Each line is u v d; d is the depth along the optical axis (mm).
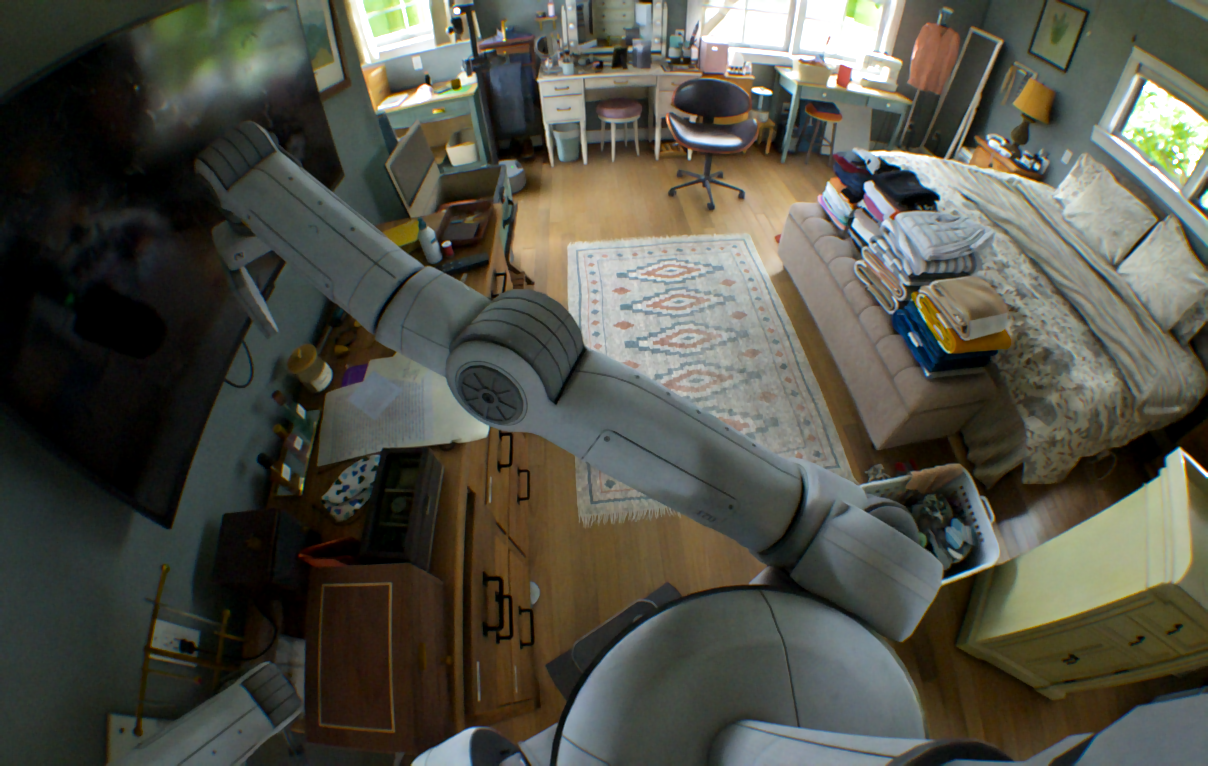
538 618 1437
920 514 1425
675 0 2555
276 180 289
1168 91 1077
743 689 264
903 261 1497
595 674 303
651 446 352
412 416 899
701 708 258
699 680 270
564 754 263
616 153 3398
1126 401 1134
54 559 255
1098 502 1571
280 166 293
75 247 240
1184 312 1271
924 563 327
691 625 310
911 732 236
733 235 2696
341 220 316
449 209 1346
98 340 293
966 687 1196
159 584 345
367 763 882
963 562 1394
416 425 887
